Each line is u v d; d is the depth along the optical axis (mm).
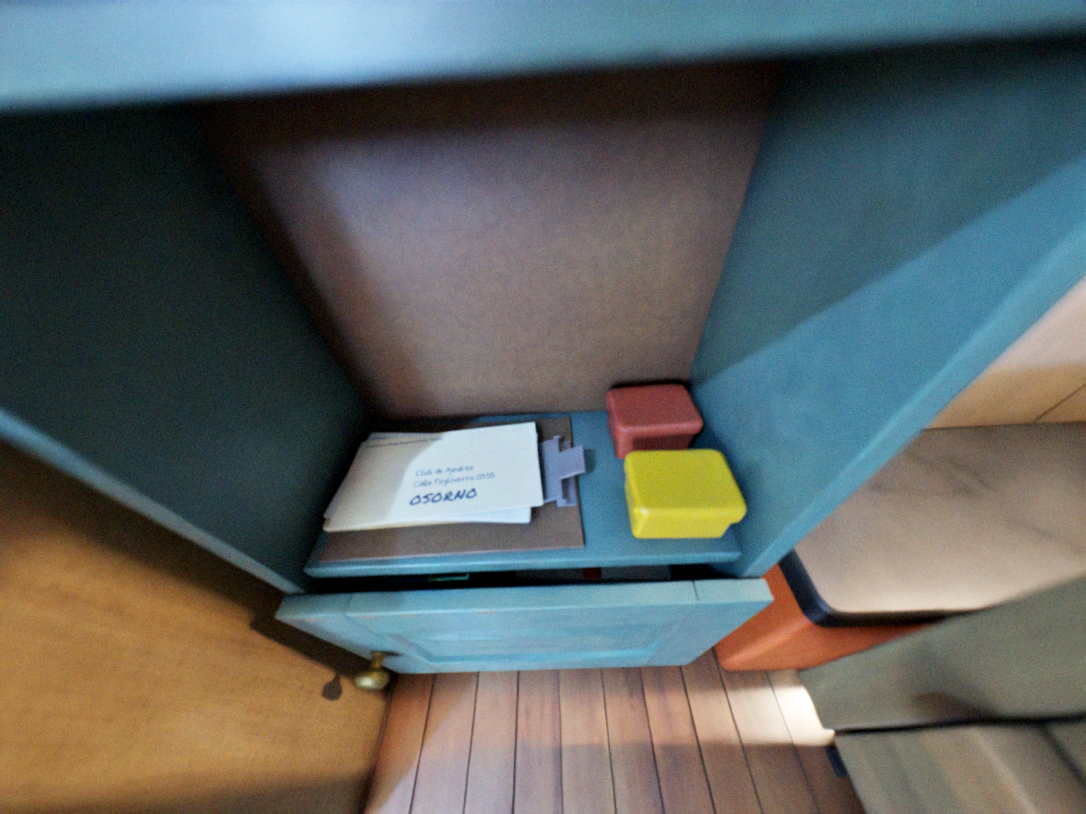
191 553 249
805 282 194
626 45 67
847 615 292
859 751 222
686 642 365
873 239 152
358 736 433
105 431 166
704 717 473
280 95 207
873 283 153
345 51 67
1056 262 99
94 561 197
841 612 294
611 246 272
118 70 68
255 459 247
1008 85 106
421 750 467
